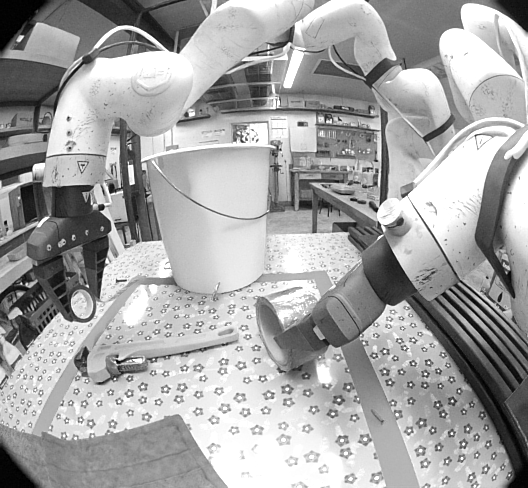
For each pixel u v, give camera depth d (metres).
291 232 3.534
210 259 0.384
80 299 0.366
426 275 0.113
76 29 0.510
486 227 0.073
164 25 1.187
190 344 0.269
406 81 0.258
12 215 1.339
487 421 0.095
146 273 0.495
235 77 3.257
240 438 0.162
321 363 0.258
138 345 0.256
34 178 0.108
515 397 0.074
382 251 0.145
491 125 0.066
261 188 0.397
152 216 2.104
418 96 0.258
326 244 0.641
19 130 1.040
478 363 0.157
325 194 1.751
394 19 1.015
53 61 0.269
